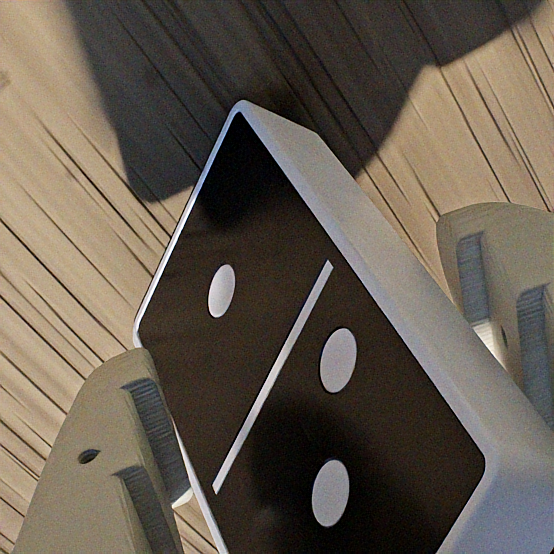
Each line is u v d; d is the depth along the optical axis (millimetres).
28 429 114
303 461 83
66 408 115
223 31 102
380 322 79
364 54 109
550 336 77
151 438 85
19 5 93
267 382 90
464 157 120
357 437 78
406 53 111
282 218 94
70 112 100
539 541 71
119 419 78
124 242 108
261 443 88
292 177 94
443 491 70
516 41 116
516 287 78
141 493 74
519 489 68
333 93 110
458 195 122
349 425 79
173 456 86
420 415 73
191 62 102
